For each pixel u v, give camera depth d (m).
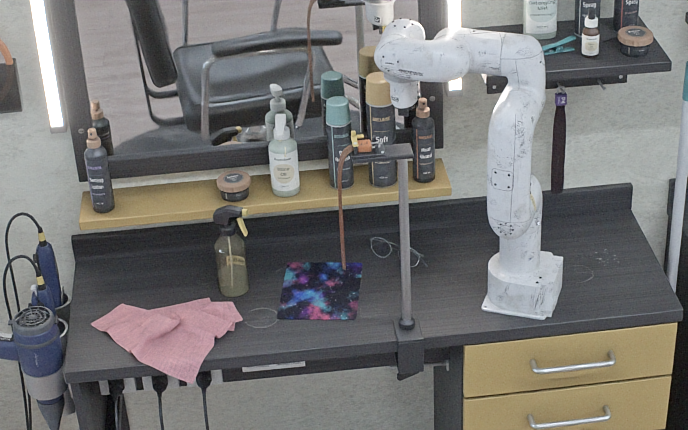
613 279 2.771
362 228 2.945
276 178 2.764
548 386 2.741
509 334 2.657
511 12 2.735
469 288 2.769
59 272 2.946
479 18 2.735
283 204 2.769
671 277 2.872
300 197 2.781
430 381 3.214
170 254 2.925
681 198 2.767
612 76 2.824
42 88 2.712
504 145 2.406
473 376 2.705
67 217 2.875
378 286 2.790
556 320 2.663
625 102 2.872
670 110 2.894
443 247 2.900
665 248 3.084
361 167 2.872
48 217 2.870
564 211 2.977
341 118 2.711
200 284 2.824
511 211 2.473
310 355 2.632
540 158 2.923
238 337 2.664
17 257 2.678
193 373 2.607
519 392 2.750
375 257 2.880
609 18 2.754
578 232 2.925
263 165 2.860
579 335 2.680
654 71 2.583
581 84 2.827
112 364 2.607
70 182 2.832
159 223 2.908
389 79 2.531
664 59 2.584
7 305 2.734
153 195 2.814
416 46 2.429
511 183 2.441
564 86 2.825
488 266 2.699
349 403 3.223
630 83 2.849
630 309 2.681
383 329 2.666
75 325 2.720
